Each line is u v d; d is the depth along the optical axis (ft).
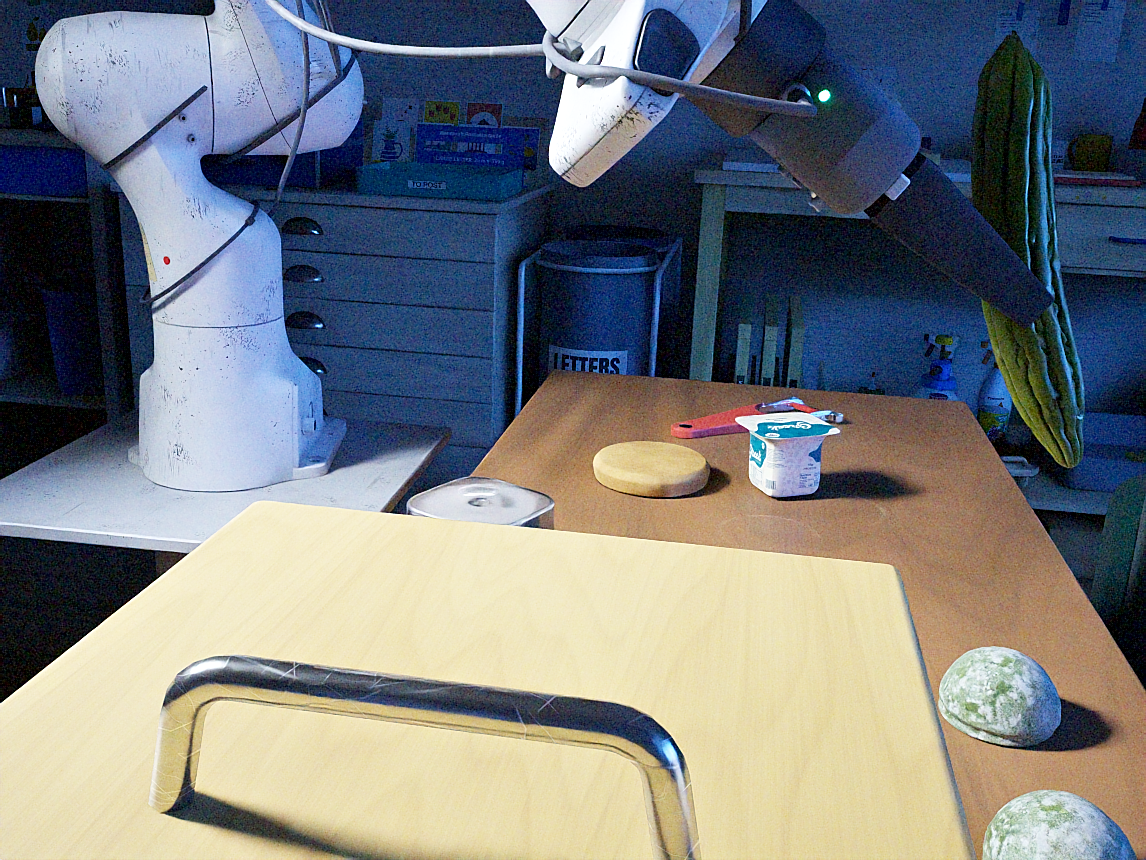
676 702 0.776
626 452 2.832
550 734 0.582
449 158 9.674
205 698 0.615
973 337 10.319
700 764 0.706
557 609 0.906
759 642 0.866
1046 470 9.088
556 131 1.478
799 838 0.640
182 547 2.835
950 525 2.599
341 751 0.705
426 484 9.119
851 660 0.844
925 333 10.383
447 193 8.548
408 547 1.014
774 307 9.421
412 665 0.811
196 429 3.136
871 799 0.678
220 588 0.919
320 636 0.847
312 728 0.728
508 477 2.796
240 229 3.035
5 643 7.057
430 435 3.734
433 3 10.306
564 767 0.697
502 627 0.873
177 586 0.920
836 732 0.748
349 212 8.589
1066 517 8.818
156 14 2.926
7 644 7.046
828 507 2.681
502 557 1.001
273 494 3.157
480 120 10.295
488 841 0.627
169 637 0.837
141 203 2.991
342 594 0.917
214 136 2.980
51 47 2.809
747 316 9.001
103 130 2.868
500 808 0.656
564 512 2.583
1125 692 1.890
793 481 2.693
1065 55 9.538
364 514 1.086
